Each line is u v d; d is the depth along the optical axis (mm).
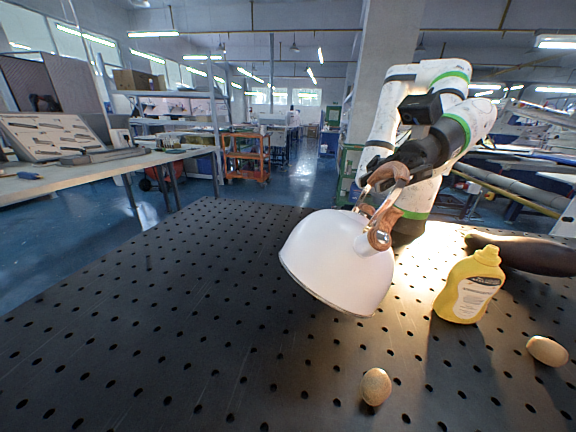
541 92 8047
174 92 3239
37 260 1685
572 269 509
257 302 482
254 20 5887
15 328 393
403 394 328
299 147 9350
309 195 3472
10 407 287
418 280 575
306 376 346
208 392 319
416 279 579
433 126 413
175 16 6203
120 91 3396
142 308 451
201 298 484
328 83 13972
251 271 578
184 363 355
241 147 4633
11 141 1168
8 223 2195
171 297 482
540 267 551
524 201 1706
